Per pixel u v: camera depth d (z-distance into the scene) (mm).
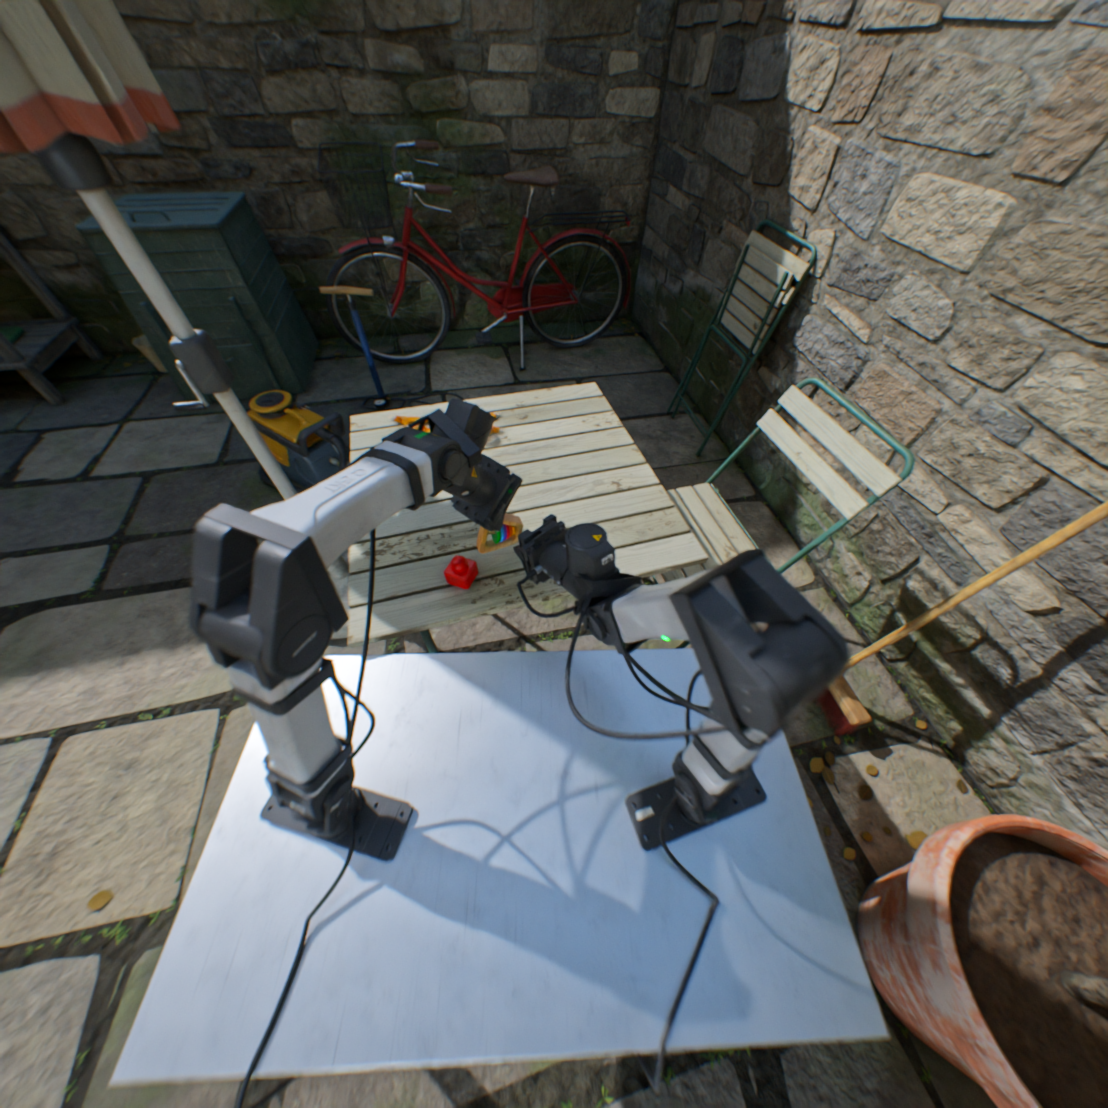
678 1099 879
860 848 1159
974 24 1005
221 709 1344
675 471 2120
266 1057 454
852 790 1247
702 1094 884
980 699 1225
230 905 530
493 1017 477
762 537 1858
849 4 1270
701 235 2175
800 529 1810
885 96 1213
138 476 1996
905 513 1342
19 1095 860
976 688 1231
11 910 1033
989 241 1035
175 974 491
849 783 1258
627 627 506
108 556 1703
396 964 501
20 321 2423
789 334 1715
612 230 2760
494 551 858
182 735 1291
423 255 2229
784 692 309
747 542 1235
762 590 355
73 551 1714
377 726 668
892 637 1183
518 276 2851
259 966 497
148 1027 465
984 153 1019
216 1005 477
